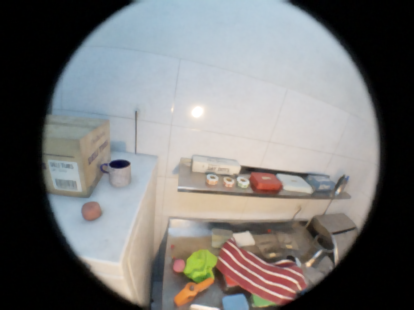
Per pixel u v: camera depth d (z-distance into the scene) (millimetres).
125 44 649
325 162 1147
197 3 622
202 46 710
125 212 463
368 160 1258
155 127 837
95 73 674
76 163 413
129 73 706
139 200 528
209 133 900
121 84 720
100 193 507
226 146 952
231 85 809
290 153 1052
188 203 1089
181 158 924
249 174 989
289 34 735
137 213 479
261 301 667
